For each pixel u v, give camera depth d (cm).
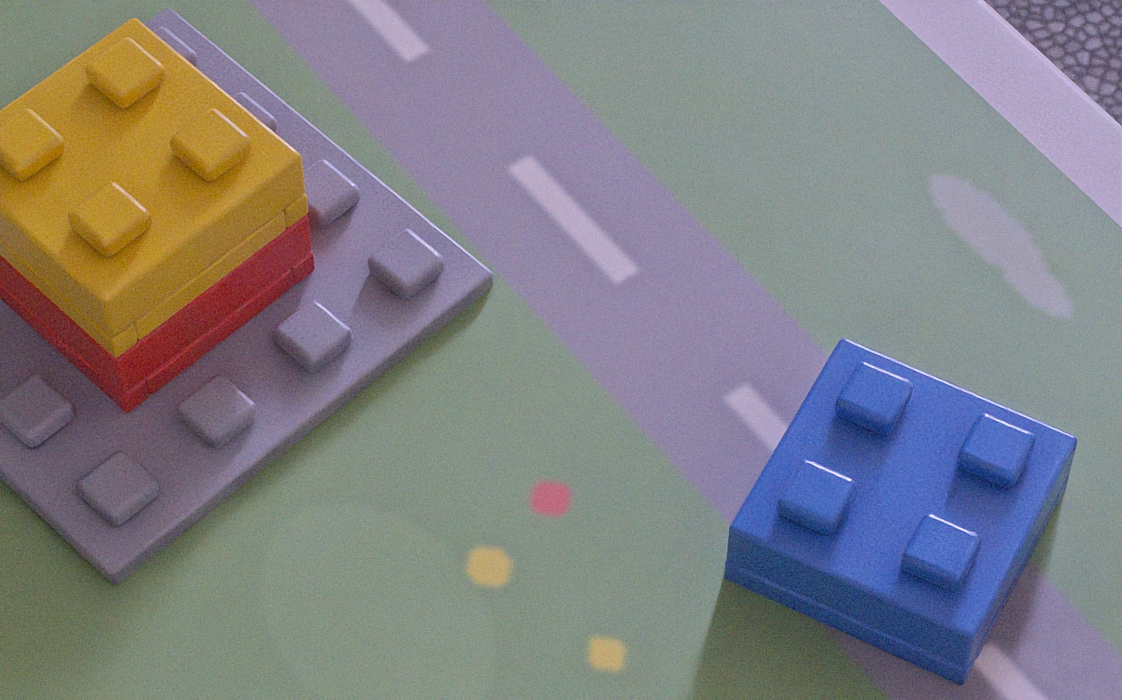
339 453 56.6
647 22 62.5
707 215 59.7
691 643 54.3
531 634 54.4
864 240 59.4
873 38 62.3
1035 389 57.4
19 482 55.6
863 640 54.3
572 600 54.8
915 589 52.9
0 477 56.1
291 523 55.7
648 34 62.3
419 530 55.6
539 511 55.9
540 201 59.9
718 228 59.5
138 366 55.6
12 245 55.3
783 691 53.8
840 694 53.7
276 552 55.4
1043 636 54.4
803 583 53.8
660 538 55.5
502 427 56.9
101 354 55.3
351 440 56.7
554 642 54.3
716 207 59.8
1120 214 59.8
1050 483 54.2
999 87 61.6
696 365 57.7
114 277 53.7
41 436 55.8
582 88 61.5
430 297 58.0
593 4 62.8
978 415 55.0
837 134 60.9
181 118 55.8
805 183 60.2
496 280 58.8
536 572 55.1
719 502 56.0
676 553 55.4
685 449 56.6
